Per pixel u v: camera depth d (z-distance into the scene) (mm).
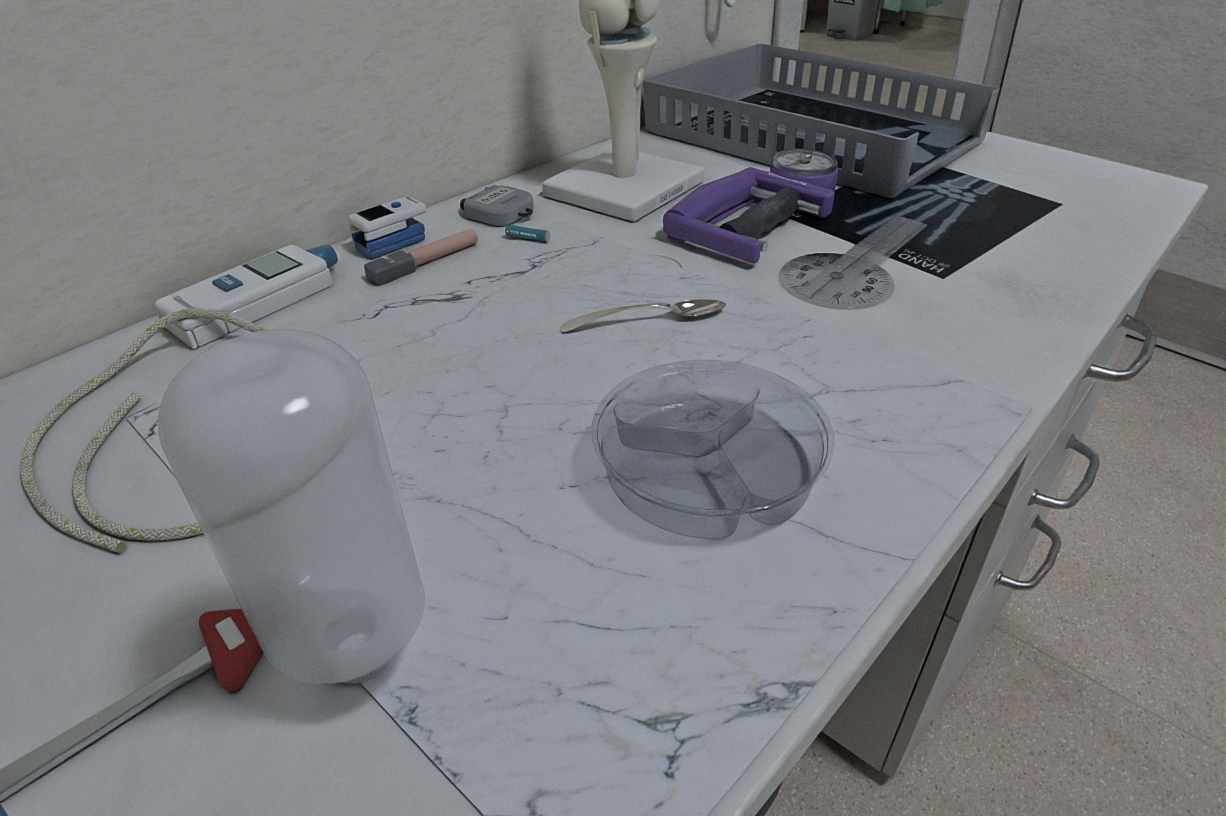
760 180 769
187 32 570
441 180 802
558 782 317
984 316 604
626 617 383
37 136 525
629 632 376
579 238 726
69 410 532
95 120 549
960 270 665
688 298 632
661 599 391
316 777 321
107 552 424
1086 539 1398
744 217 692
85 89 536
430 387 541
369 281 672
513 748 329
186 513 449
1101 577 1327
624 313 615
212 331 596
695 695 347
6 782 310
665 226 709
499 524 435
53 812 307
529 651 368
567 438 494
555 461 477
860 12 4475
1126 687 1154
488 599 393
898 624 394
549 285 654
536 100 851
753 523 431
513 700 347
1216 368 1820
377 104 713
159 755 328
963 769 1064
